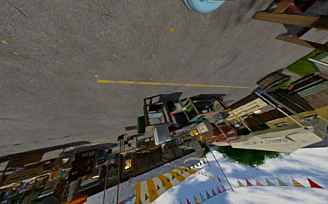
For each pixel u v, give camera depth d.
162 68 1.088
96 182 6.946
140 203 2.303
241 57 1.341
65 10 0.512
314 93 3.399
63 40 0.619
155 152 10.160
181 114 2.862
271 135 4.390
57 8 0.499
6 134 1.327
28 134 1.492
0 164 2.237
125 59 0.860
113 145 4.492
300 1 0.792
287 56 1.715
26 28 0.528
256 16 0.825
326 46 0.881
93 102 1.264
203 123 5.907
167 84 1.393
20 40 0.562
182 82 1.464
